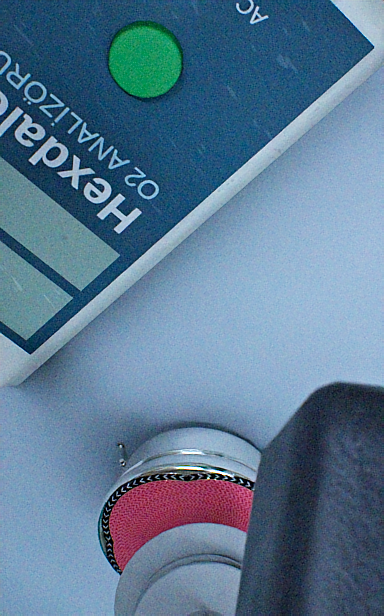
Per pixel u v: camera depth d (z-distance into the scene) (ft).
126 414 1.067
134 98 0.754
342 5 0.715
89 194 0.800
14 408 1.070
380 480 0.192
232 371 1.027
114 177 0.792
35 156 0.784
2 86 0.755
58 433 1.086
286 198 0.915
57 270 0.841
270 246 0.944
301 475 0.196
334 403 0.197
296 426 0.203
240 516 1.007
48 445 1.097
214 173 0.785
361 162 0.891
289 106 0.751
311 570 0.188
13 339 0.885
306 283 0.964
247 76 0.740
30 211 0.811
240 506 1.001
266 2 0.709
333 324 0.989
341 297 0.971
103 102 0.757
